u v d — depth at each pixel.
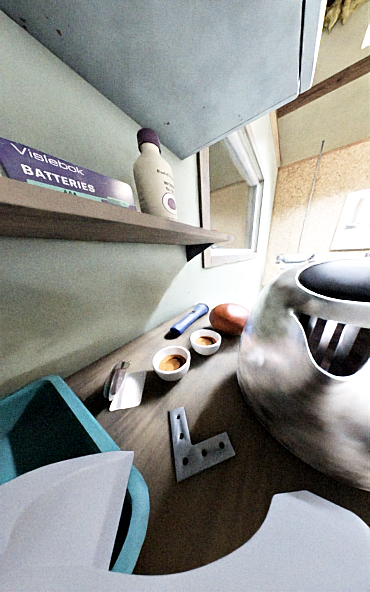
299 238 1.803
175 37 0.163
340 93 1.343
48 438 0.155
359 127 1.354
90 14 0.145
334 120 1.417
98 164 0.227
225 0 0.141
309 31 0.164
